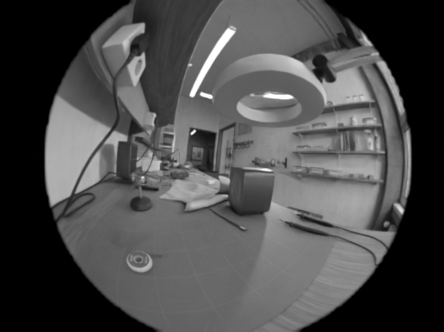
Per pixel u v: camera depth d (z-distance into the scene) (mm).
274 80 92
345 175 874
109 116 302
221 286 72
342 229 140
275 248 142
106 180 310
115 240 82
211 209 301
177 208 271
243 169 268
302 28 670
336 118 980
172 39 124
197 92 3411
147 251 98
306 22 494
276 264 104
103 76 72
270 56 78
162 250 112
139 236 121
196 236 169
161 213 223
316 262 84
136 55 83
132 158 412
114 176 406
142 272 58
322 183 1158
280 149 1869
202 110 4025
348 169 844
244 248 148
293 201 1523
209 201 320
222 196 374
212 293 60
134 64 108
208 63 1040
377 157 435
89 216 82
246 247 150
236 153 3116
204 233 182
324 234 143
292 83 89
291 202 1551
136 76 140
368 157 586
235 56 1810
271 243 157
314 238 146
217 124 4347
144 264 68
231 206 338
